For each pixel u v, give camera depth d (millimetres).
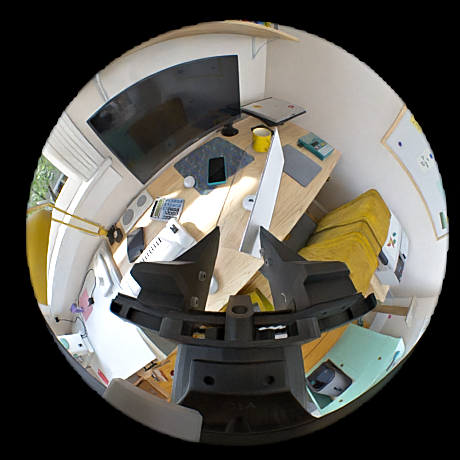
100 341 291
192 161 543
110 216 452
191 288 69
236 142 569
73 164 162
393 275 341
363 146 408
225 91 293
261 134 505
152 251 367
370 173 481
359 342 576
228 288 392
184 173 525
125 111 149
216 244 113
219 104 330
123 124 172
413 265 389
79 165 188
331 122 457
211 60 156
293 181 488
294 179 489
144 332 213
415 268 367
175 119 277
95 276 392
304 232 712
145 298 55
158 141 295
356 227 281
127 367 264
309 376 675
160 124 256
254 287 1077
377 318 782
